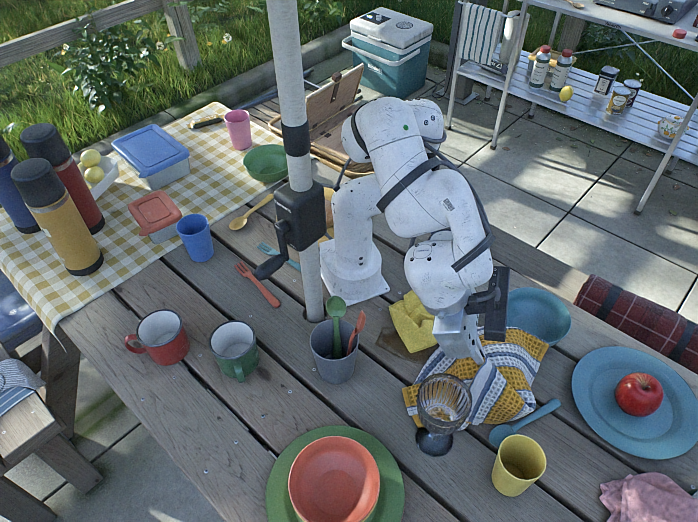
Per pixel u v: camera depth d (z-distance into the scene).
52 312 1.116
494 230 1.705
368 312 1.110
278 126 1.854
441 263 0.698
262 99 3.097
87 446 1.682
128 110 2.897
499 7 3.761
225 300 1.140
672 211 2.409
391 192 0.703
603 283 1.365
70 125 2.759
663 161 2.180
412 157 0.695
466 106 3.088
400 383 0.992
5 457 1.207
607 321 1.344
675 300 2.053
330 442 0.842
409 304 1.114
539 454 0.804
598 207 2.444
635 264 2.190
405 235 0.729
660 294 2.075
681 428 0.903
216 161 1.494
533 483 0.859
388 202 0.711
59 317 1.106
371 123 0.699
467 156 2.741
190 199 1.379
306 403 0.966
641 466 0.873
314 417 0.947
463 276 0.695
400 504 0.817
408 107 0.704
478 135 2.875
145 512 1.539
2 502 1.328
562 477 0.864
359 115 0.726
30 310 1.947
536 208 2.446
